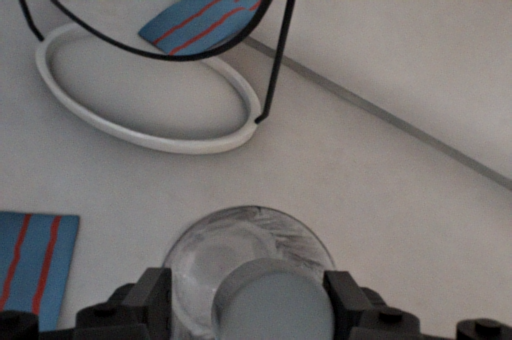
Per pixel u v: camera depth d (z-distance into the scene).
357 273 0.357
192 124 0.389
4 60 0.409
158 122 0.387
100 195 0.366
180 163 0.382
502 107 0.348
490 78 0.335
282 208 0.374
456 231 0.378
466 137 0.388
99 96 0.393
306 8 0.377
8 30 0.422
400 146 0.406
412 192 0.389
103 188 0.368
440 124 0.392
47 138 0.382
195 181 0.377
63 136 0.384
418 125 0.406
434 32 0.332
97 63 0.406
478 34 0.316
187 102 0.397
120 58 0.410
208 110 0.396
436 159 0.404
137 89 0.398
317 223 0.371
